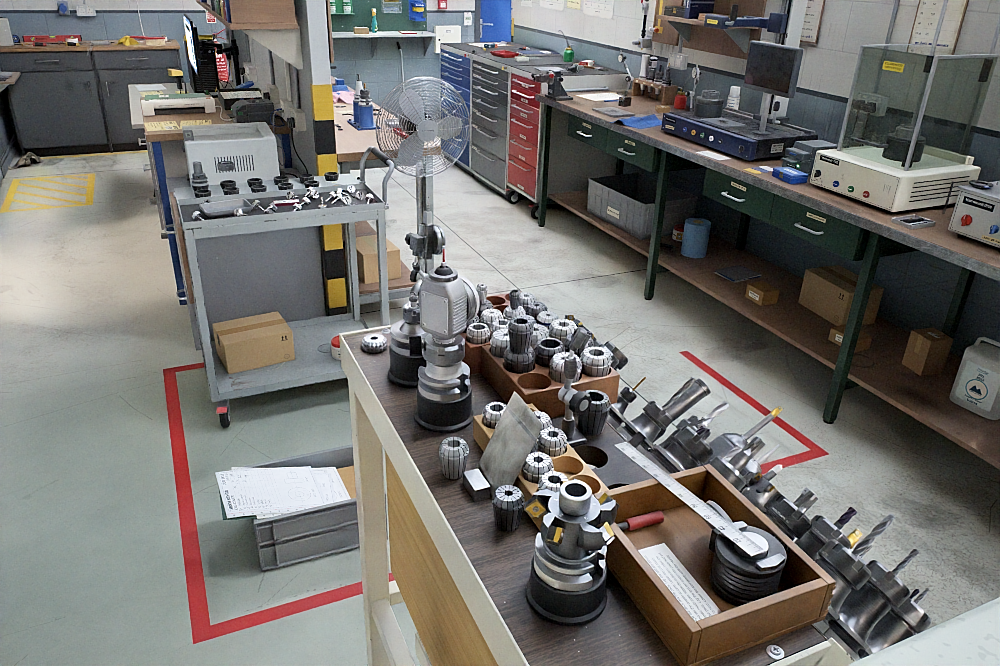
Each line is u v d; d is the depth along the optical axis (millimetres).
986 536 2592
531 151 5314
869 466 2931
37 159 6390
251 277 3552
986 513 2701
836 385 3110
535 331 1022
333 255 3592
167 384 3310
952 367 3204
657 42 4933
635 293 4355
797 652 646
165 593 2255
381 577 1333
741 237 4369
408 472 881
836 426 3175
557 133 5221
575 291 4354
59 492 2648
